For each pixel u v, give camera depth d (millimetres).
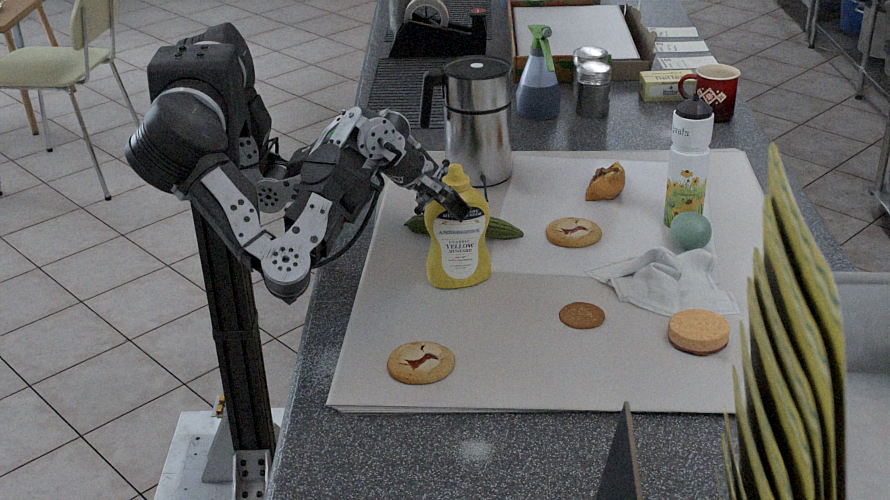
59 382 2842
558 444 1235
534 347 1398
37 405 2756
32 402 2768
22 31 5651
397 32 2472
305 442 1251
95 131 4391
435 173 1615
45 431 2660
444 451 1230
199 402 2746
